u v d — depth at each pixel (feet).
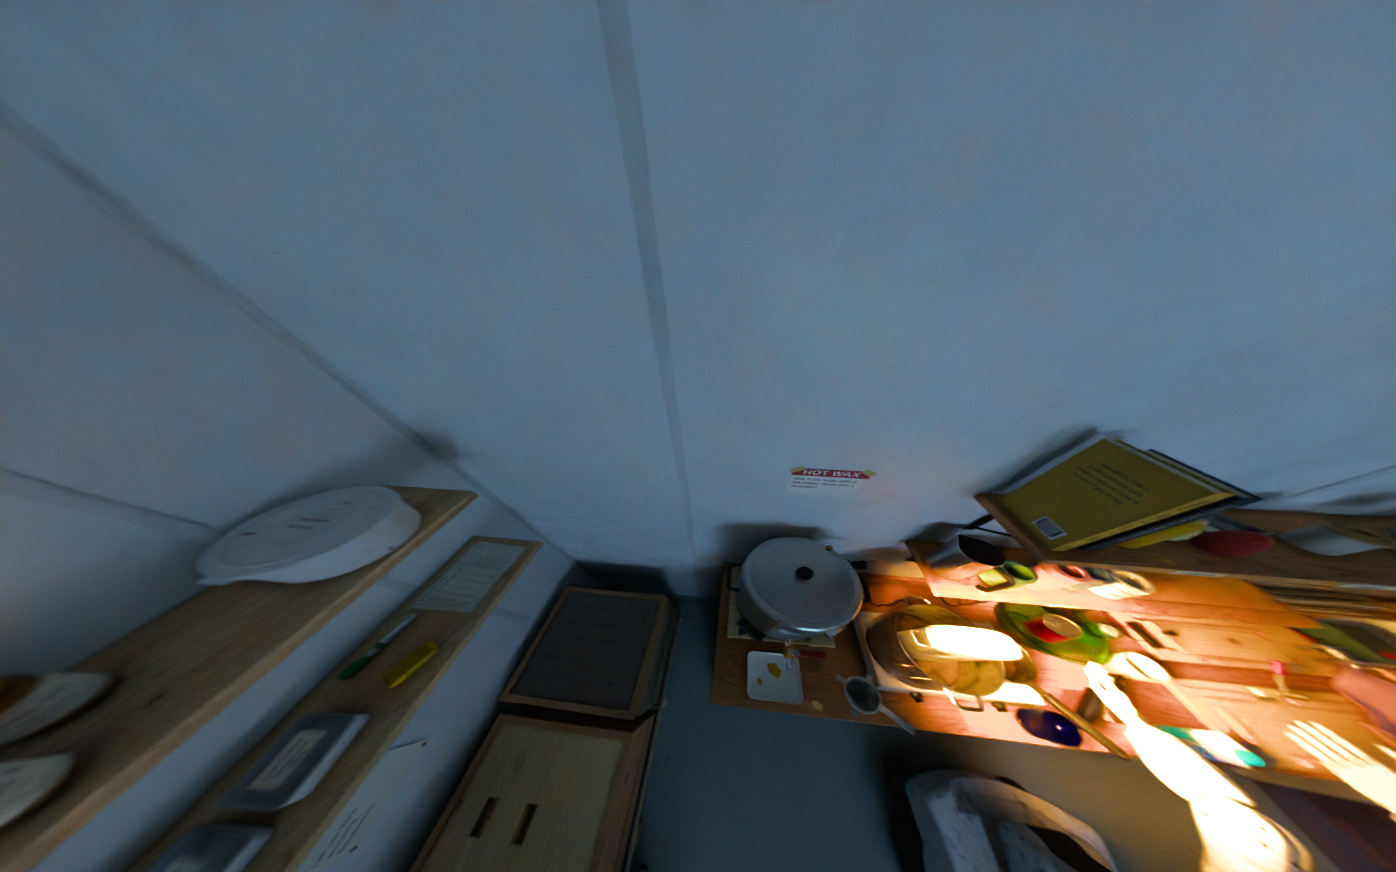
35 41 0.728
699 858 3.410
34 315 0.904
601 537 3.417
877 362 1.238
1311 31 0.569
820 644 2.653
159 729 0.867
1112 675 2.765
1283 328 0.993
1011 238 0.866
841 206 0.842
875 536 2.687
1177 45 0.594
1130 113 0.666
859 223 0.869
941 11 0.587
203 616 1.148
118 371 1.034
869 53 0.634
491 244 1.006
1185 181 0.743
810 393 1.406
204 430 1.214
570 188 0.865
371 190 0.913
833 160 0.769
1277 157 0.698
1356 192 0.731
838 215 0.859
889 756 3.982
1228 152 0.699
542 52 0.672
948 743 4.237
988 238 0.870
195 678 0.974
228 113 0.801
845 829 3.587
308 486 1.531
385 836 2.099
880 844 3.493
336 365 1.542
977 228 0.854
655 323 1.179
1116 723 2.546
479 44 0.671
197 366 1.184
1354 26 0.561
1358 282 0.875
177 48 0.716
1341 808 3.727
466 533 2.499
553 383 1.506
